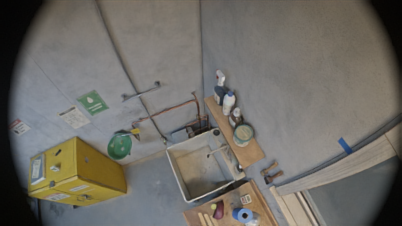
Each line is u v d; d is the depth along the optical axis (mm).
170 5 828
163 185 2076
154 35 954
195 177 1632
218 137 1559
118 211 1815
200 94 1697
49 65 682
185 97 1628
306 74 415
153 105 1506
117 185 1762
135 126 1629
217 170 1672
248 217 876
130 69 1075
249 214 887
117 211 1814
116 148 1468
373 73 212
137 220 1768
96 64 895
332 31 272
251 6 502
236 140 886
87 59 829
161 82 1324
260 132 838
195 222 1087
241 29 633
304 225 696
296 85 474
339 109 337
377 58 191
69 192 1180
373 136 246
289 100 535
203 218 1104
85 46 757
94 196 1545
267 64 577
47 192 980
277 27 441
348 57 261
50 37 570
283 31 426
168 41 1041
